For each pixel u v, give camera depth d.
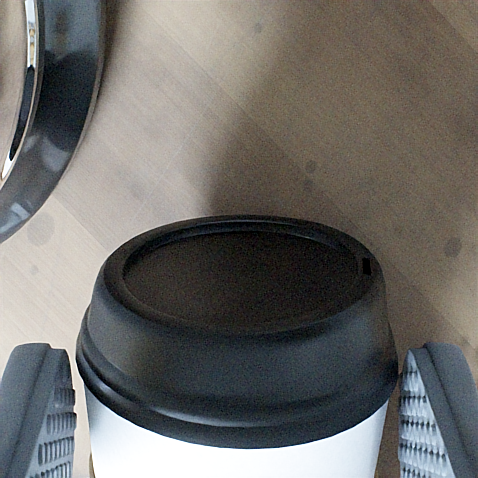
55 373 0.172
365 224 0.219
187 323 0.165
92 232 0.227
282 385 0.162
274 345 0.162
